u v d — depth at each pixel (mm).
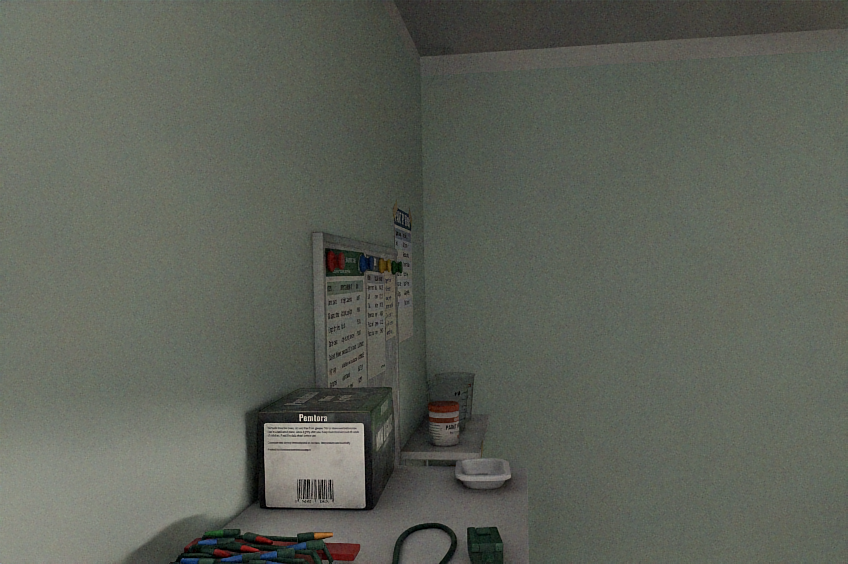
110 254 439
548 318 1773
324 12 933
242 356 641
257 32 693
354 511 621
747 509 1703
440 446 1439
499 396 1792
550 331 1773
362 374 1055
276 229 736
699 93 1717
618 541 1749
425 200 1820
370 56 1215
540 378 1777
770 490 1695
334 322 906
